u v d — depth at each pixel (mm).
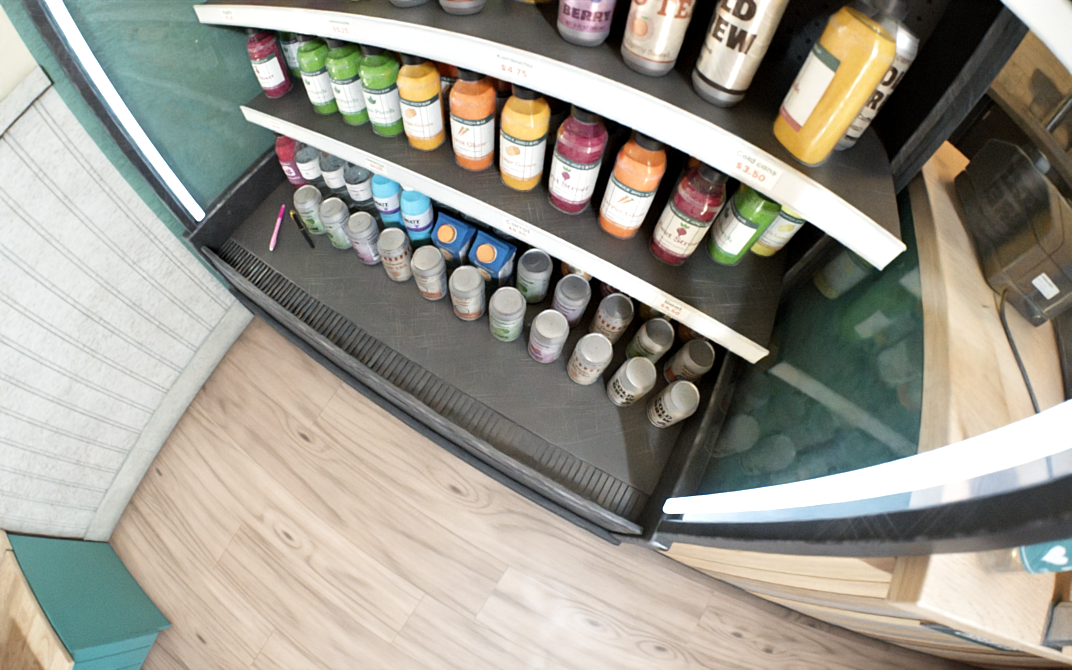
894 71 228
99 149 542
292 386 1133
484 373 794
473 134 584
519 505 1009
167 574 841
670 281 574
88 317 665
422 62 535
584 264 609
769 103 360
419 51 426
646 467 716
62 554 615
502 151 585
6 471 488
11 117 325
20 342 499
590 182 561
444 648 833
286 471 1022
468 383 785
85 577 629
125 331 784
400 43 427
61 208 513
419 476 1037
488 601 895
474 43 383
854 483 221
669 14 291
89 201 571
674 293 565
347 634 833
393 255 781
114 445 837
